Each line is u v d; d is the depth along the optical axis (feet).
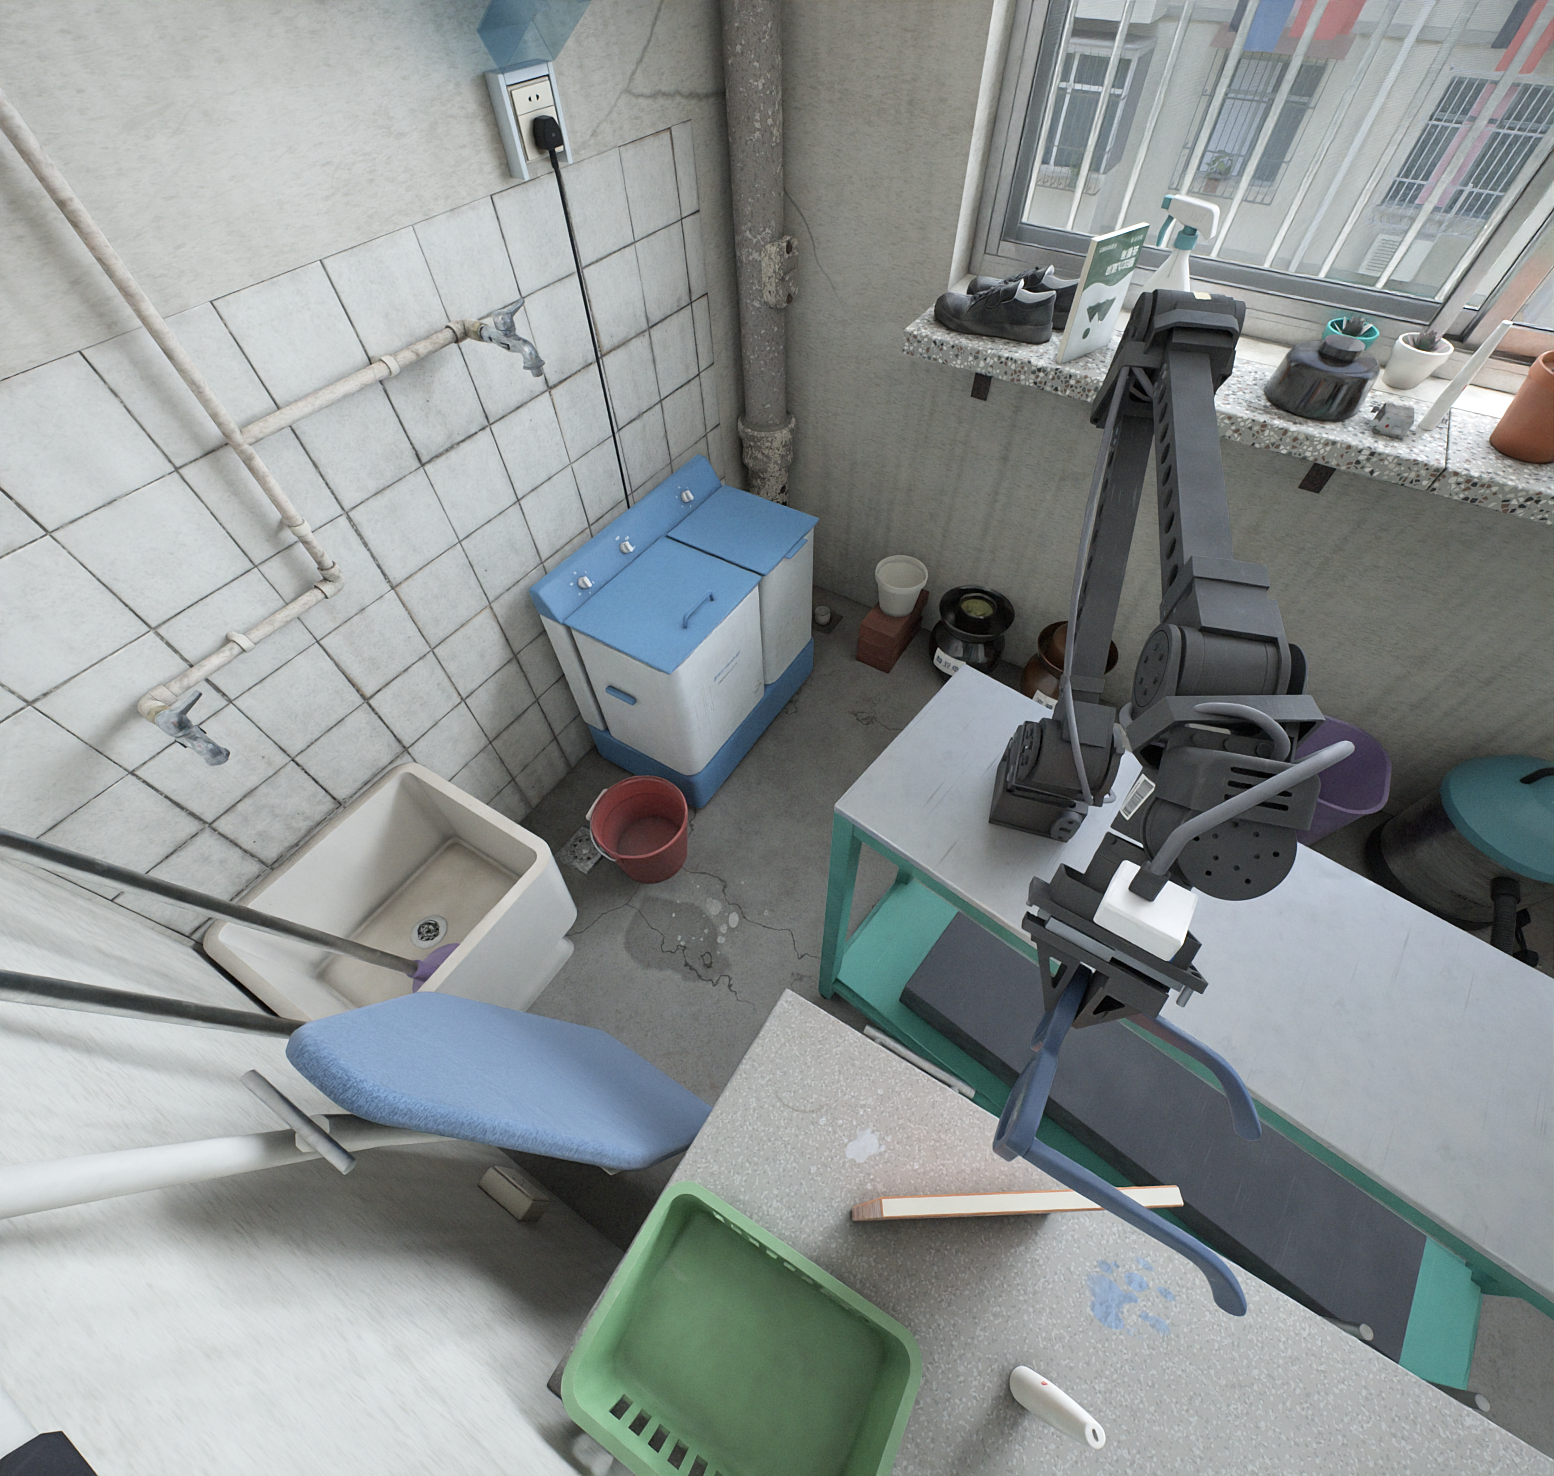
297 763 3.810
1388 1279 3.359
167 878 3.458
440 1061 1.791
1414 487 3.604
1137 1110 3.797
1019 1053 3.972
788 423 5.915
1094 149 4.117
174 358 2.543
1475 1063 2.178
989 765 2.861
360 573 3.648
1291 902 2.500
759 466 6.097
